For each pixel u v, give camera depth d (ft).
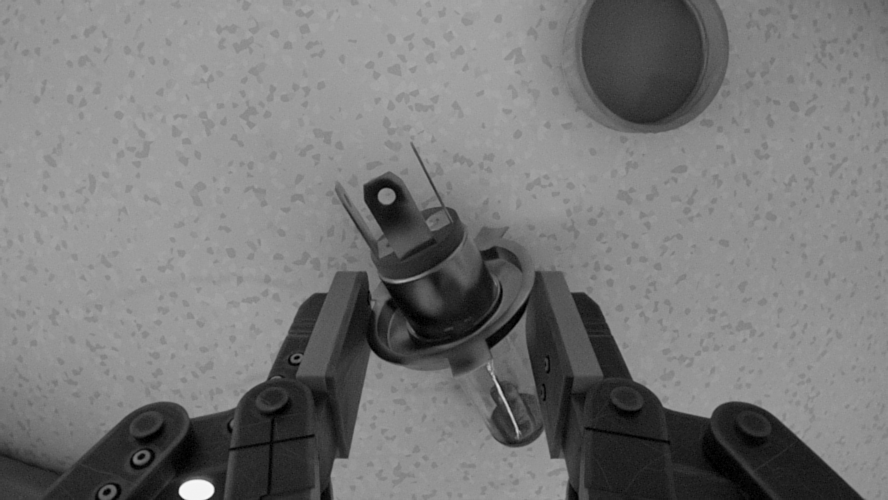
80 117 0.380
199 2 0.368
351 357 0.311
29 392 0.432
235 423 0.229
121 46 0.371
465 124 0.404
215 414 0.254
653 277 0.446
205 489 0.225
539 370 0.336
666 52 0.396
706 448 0.227
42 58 0.367
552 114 0.407
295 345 0.305
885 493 0.542
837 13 0.401
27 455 0.447
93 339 0.424
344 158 0.404
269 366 0.441
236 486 0.198
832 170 0.435
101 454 0.208
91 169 0.391
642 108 0.406
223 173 0.400
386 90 0.394
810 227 0.446
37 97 0.373
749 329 0.466
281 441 0.219
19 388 0.430
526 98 0.403
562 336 0.291
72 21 0.362
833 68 0.413
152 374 0.435
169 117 0.386
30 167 0.386
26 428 0.440
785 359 0.478
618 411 0.233
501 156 0.412
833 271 0.459
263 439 0.221
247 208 0.408
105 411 0.441
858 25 0.405
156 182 0.397
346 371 0.295
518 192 0.420
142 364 0.433
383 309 0.390
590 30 0.389
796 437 0.214
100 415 0.442
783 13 0.399
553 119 0.408
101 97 0.378
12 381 0.428
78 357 0.427
